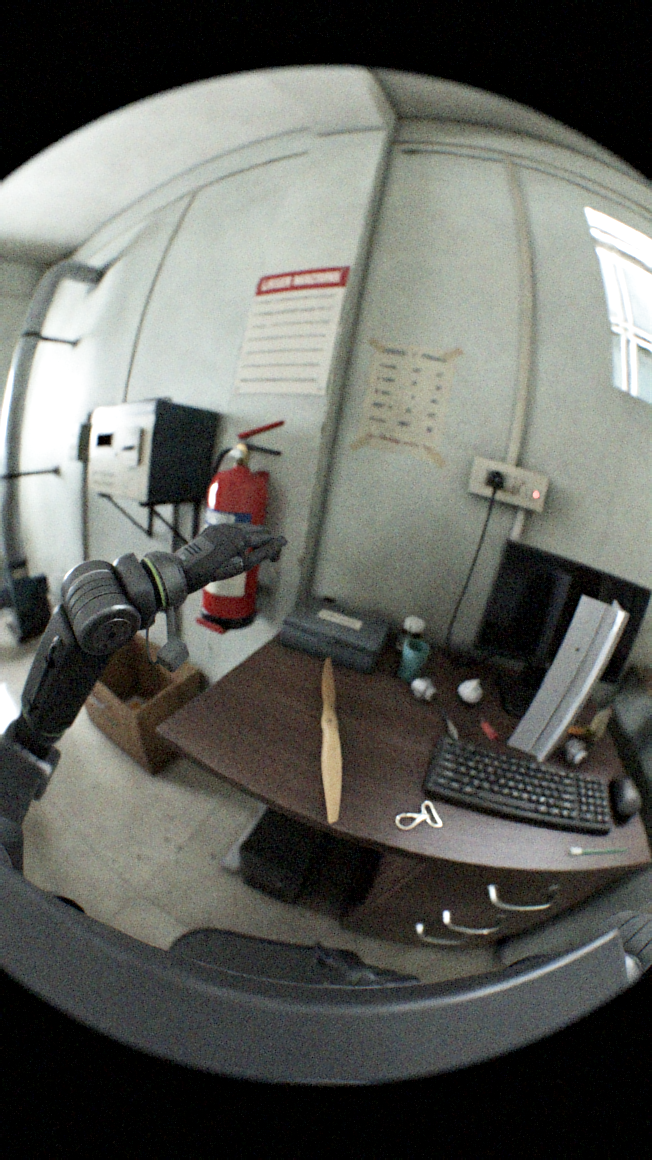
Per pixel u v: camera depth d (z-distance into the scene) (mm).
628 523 548
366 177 408
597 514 582
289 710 514
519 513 656
